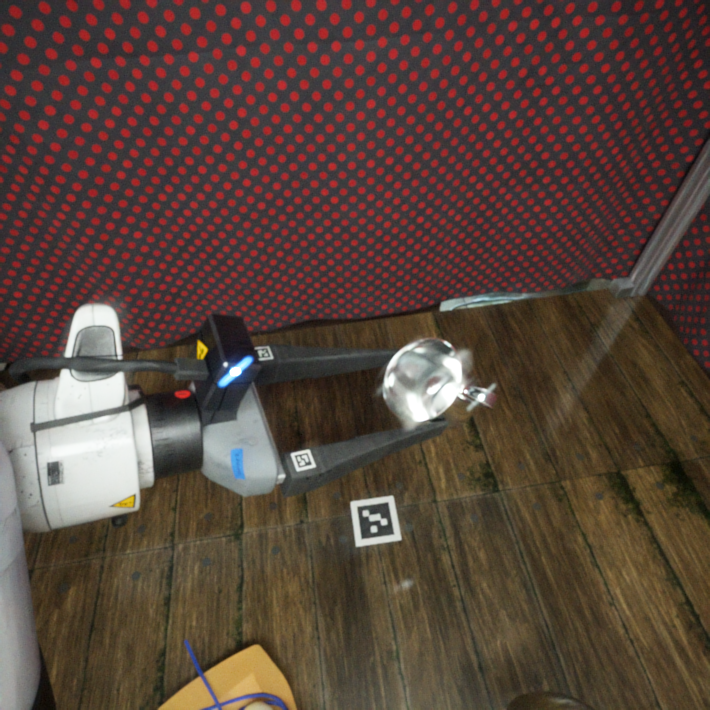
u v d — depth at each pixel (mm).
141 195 634
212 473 307
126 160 594
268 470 300
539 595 580
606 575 592
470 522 637
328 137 598
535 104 620
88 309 262
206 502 663
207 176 616
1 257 666
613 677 527
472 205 731
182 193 635
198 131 570
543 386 769
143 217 659
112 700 526
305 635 560
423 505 653
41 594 595
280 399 766
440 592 585
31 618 207
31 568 614
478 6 517
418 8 504
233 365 257
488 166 681
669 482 664
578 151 673
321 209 683
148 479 287
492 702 516
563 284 898
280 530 637
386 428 728
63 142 551
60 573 610
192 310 815
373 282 804
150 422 286
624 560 602
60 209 611
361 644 553
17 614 193
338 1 485
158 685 533
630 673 529
